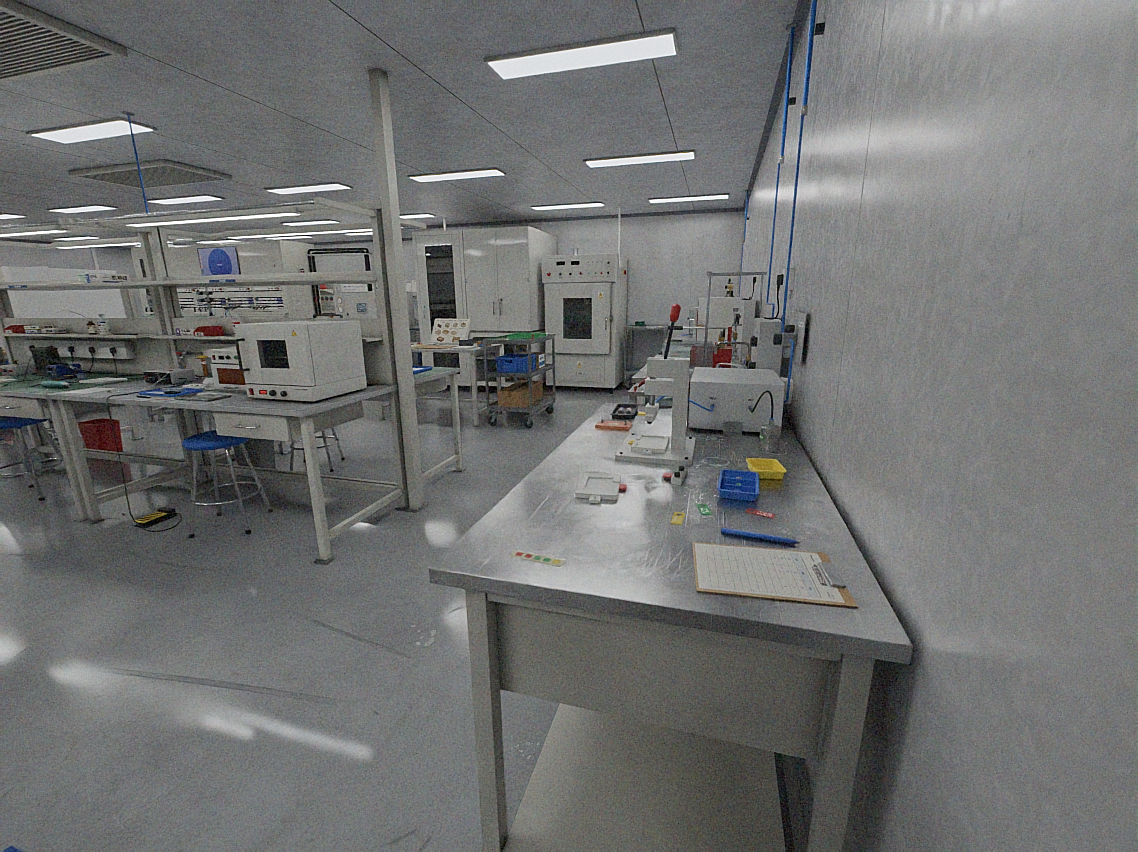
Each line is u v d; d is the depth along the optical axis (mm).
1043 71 463
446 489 3461
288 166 4345
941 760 572
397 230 2752
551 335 5426
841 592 754
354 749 1461
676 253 6949
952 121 647
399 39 2246
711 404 1647
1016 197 494
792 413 1781
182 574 2410
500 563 852
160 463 3696
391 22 2107
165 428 5209
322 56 2394
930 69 729
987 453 518
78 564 2509
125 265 10610
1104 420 366
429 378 3284
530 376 4889
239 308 7988
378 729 1529
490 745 938
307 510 3135
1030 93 481
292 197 5647
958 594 558
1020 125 495
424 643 1911
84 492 2942
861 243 1035
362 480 3254
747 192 5511
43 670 1784
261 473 3424
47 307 5391
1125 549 341
